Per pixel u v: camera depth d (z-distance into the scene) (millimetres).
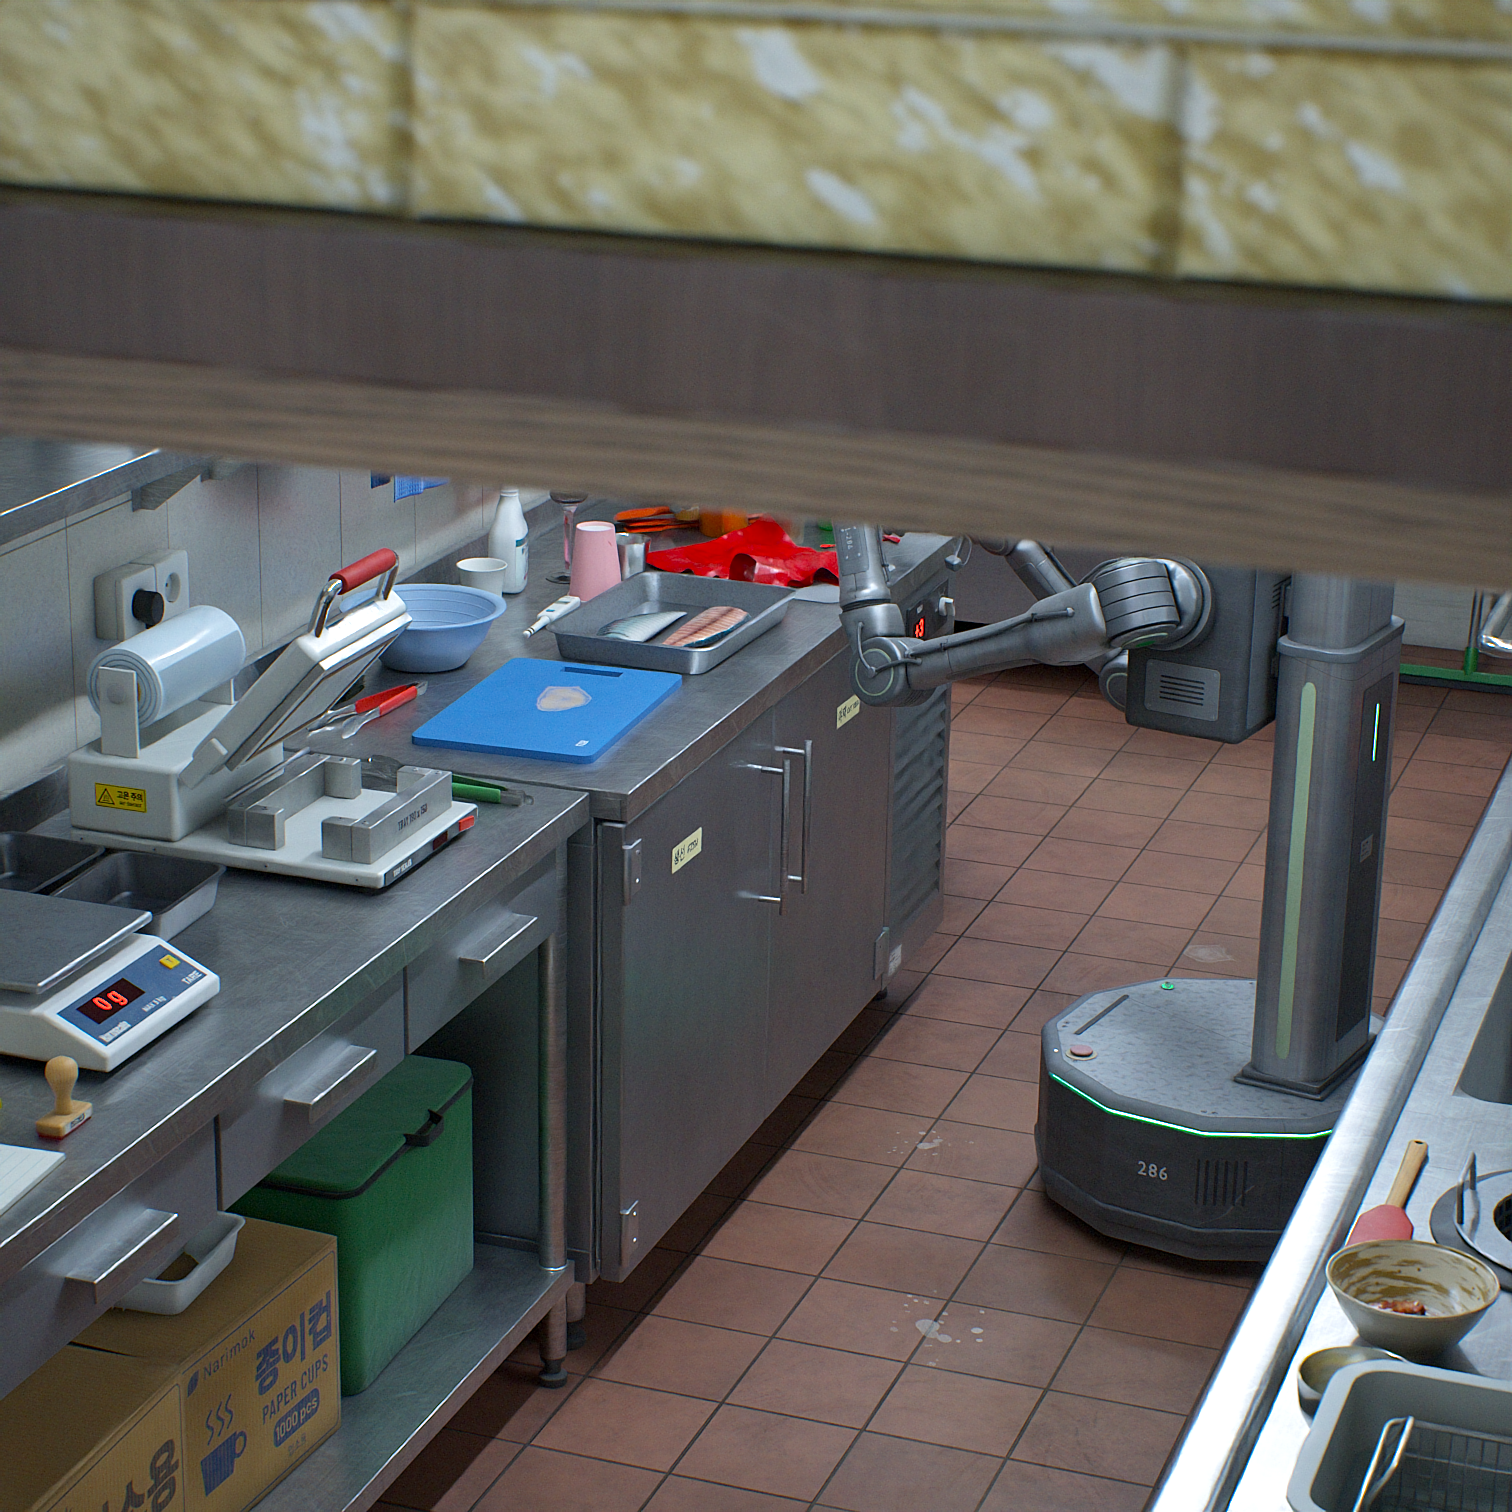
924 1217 5075
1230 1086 4926
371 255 948
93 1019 3449
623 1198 4510
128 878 3928
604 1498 4284
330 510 4857
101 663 4015
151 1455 3567
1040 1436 4455
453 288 943
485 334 944
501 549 5191
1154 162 889
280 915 3879
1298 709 4740
